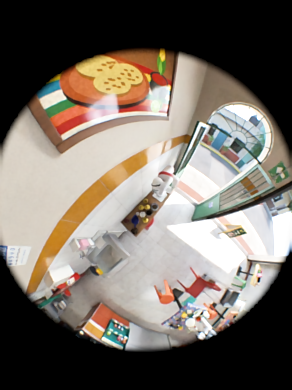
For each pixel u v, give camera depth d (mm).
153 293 861
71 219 264
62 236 237
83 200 284
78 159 170
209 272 947
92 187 292
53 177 123
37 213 97
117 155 299
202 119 429
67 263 340
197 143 732
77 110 58
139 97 119
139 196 891
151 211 903
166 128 388
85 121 98
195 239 1438
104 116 123
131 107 145
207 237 1421
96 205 385
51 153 83
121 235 1538
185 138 790
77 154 156
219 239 1337
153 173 772
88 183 267
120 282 997
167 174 511
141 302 718
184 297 702
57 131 58
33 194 73
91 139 160
